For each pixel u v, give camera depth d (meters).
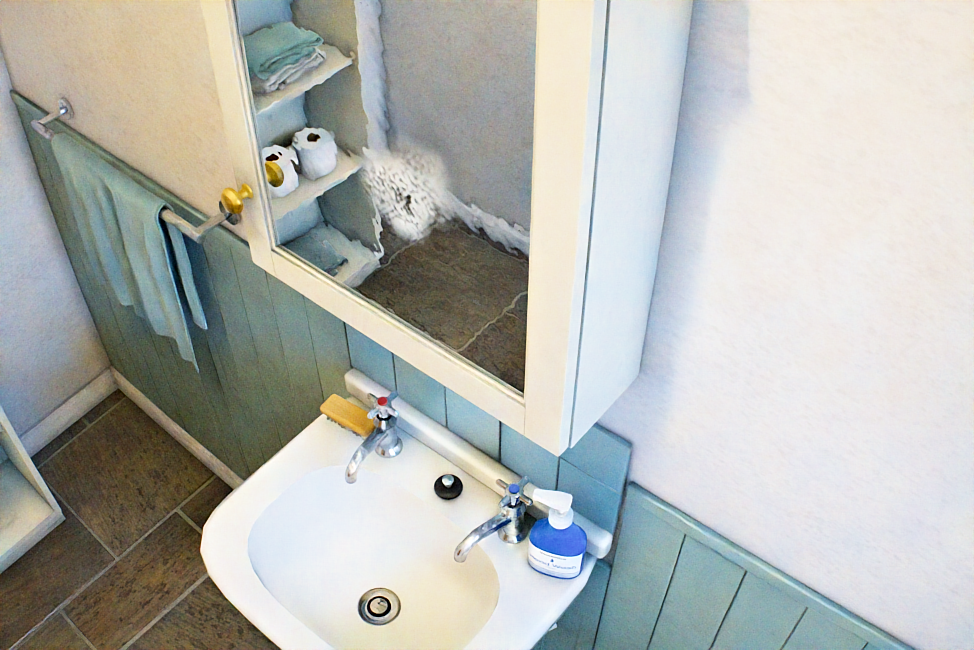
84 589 2.150
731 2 0.707
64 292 2.312
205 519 2.307
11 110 1.930
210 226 1.455
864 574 0.991
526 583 1.278
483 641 1.216
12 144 1.976
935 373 0.776
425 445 1.446
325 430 1.466
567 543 1.221
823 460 0.937
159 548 2.242
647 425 1.102
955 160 0.651
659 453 1.118
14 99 1.899
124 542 2.249
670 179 0.863
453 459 1.406
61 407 2.463
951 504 0.844
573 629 1.555
